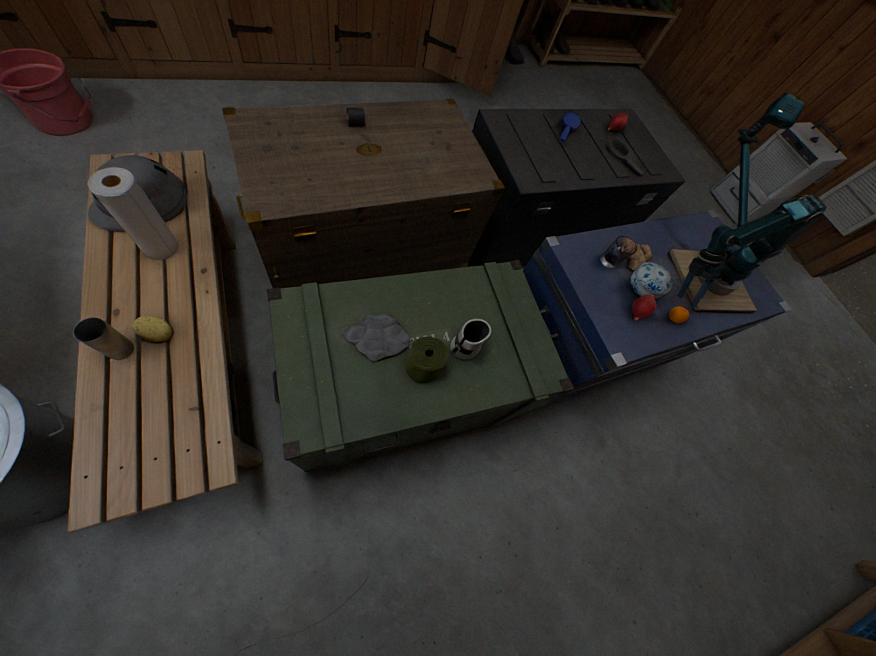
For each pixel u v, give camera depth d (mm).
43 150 1789
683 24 3025
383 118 1413
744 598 1526
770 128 2626
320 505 1367
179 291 1155
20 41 1830
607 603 1416
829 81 2305
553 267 1341
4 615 1083
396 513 1406
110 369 1020
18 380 1350
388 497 1425
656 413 1831
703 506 1666
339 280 1539
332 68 2381
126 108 2005
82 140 1859
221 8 1949
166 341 1086
